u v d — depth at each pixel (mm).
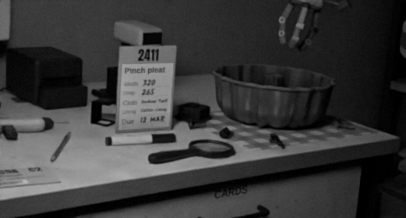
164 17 2174
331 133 1761
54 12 1986
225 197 1537
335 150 1667
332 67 2586
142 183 1403
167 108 1680
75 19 2023
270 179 1596
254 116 1729
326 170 1683
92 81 2091
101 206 1379
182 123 1755
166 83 1665
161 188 1429
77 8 2019
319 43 2529
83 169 1417
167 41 2197
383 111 2725
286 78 1931
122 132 1646
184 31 2222
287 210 1643
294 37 1765
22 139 1559
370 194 1816
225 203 1541
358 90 2680
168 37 2196
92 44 2066
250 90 1712
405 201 2687
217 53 2305
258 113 1715
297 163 1612
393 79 2697
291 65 2481
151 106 1662
